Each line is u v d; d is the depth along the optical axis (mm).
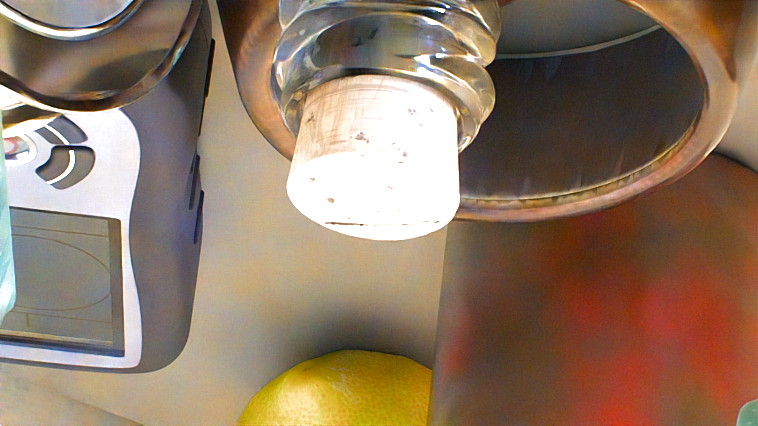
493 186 307
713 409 320
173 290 359
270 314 422
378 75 172
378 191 173
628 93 311
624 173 297
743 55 270
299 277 406
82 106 231
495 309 339
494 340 335
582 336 327
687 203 339
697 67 266
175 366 449
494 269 344
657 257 333
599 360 323
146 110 304
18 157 319
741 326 331
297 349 436
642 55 316
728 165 346
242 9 271
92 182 323
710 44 262
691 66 300
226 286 412
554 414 321
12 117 241
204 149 365
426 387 411
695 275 332
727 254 337
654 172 291
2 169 132
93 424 478
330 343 432
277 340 433
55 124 307
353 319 421
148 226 336
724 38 263
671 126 294
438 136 171
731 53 266
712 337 327
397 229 178
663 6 255
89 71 234
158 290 357
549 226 340
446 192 172
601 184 299
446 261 363
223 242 396
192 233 361
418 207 175
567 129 313
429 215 176
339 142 169
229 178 374
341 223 179
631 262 332
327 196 175
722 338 328
